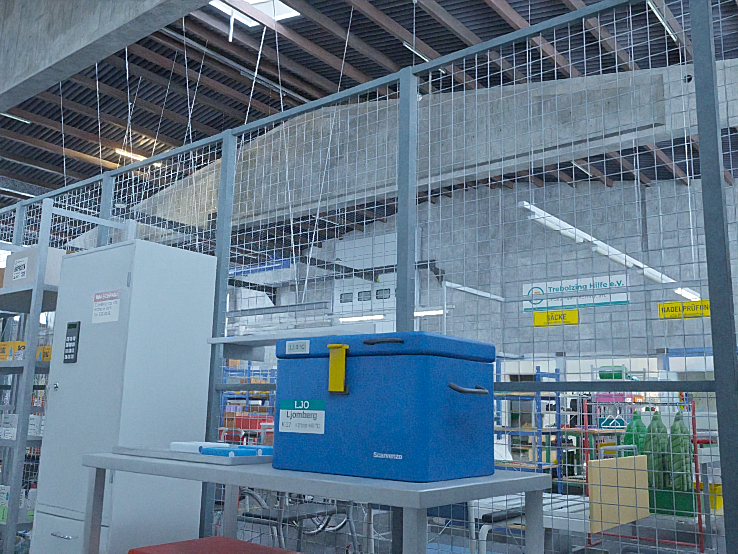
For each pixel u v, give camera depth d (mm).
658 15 11938
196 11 15147
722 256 1888
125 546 2712
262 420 9665
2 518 3178
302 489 1755
